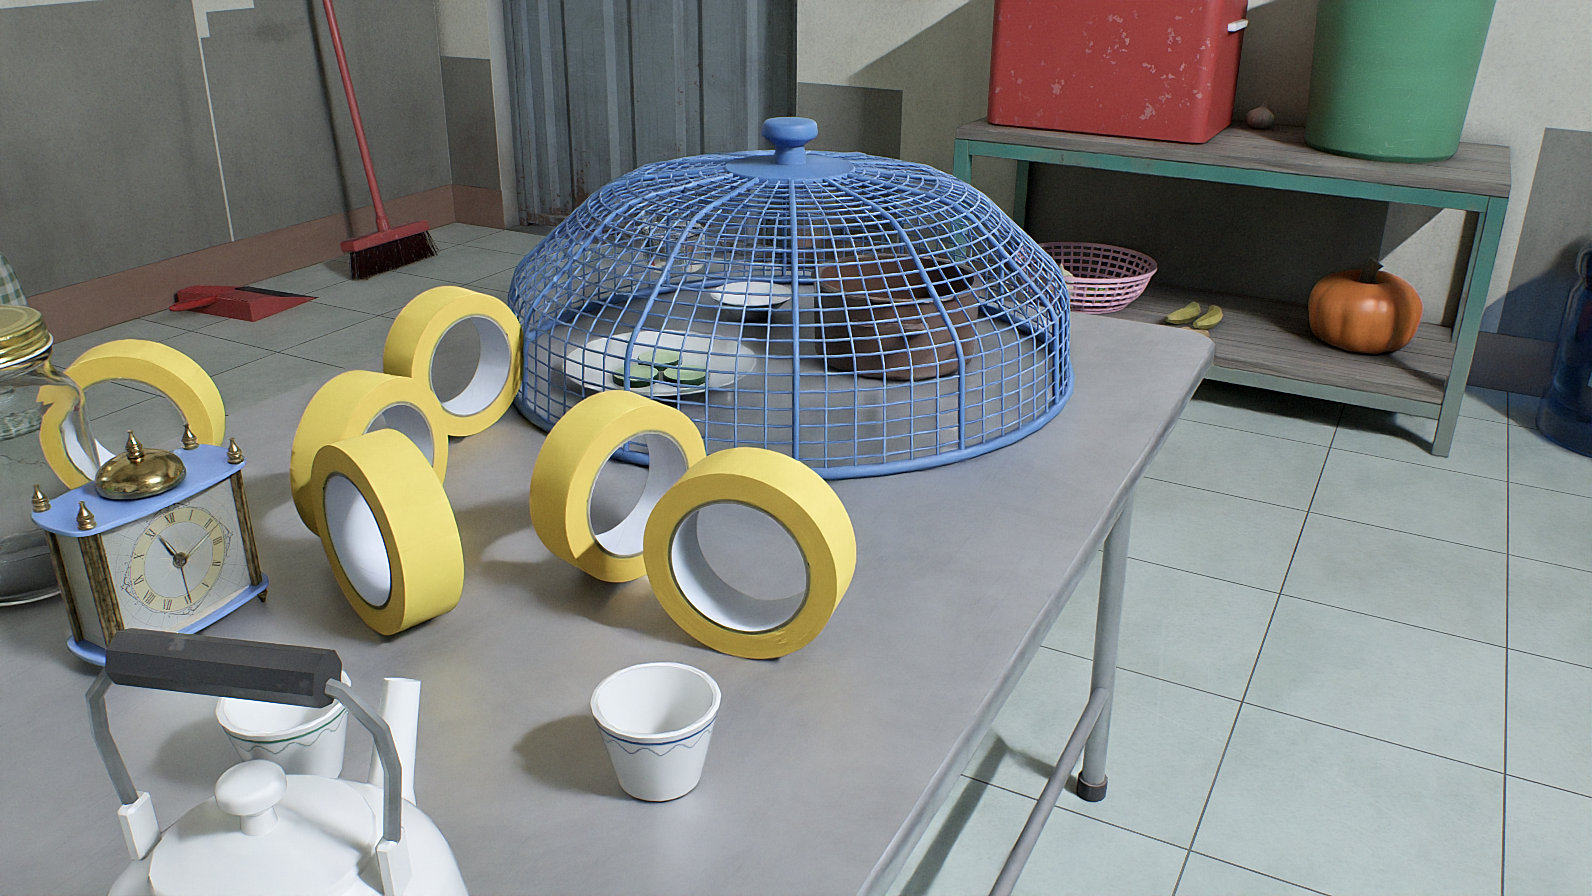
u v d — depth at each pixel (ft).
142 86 9.093
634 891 1.674
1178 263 9.000
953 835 4.228
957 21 9.154
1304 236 8.502
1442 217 8.029
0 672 2.126
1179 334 3.899
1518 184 7.740
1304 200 8.417
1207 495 6.706
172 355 2.676
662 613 2.338
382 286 10.271
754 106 10.634
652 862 1.726
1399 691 5.013
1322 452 7.252
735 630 2.185
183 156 9.523
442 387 3.422
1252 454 7.218
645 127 11.224
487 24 11.285
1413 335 7.670
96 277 9.086
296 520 2.676
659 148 11.231
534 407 3.166
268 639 2.239
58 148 8.622
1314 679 5.095
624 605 2.364
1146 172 7.467
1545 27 7.363
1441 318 8.252
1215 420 7.696
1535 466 7.087
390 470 2.115
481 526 2.659
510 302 3.299
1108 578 4.045
